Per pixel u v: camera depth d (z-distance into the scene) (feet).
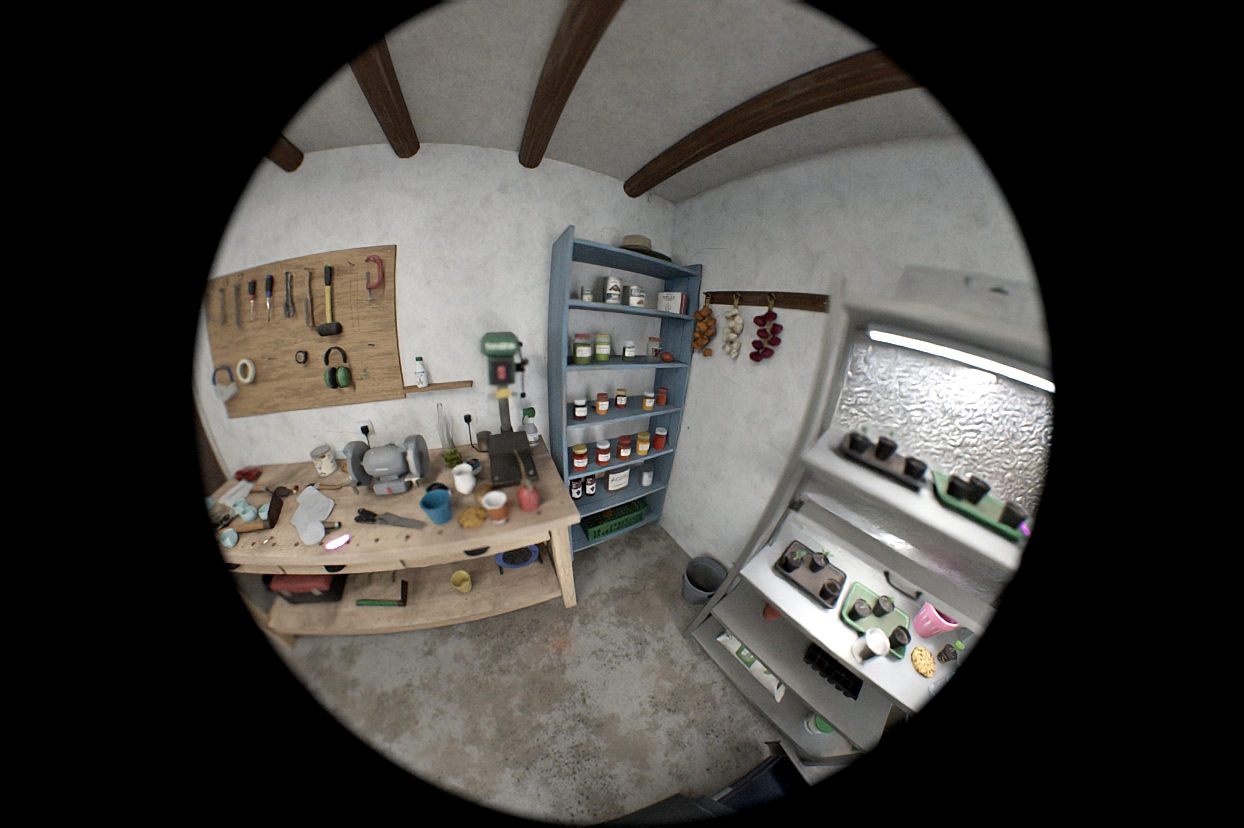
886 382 1.610
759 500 3.232
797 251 2.321
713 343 3.885
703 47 0.717
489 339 2.190
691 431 4.570
